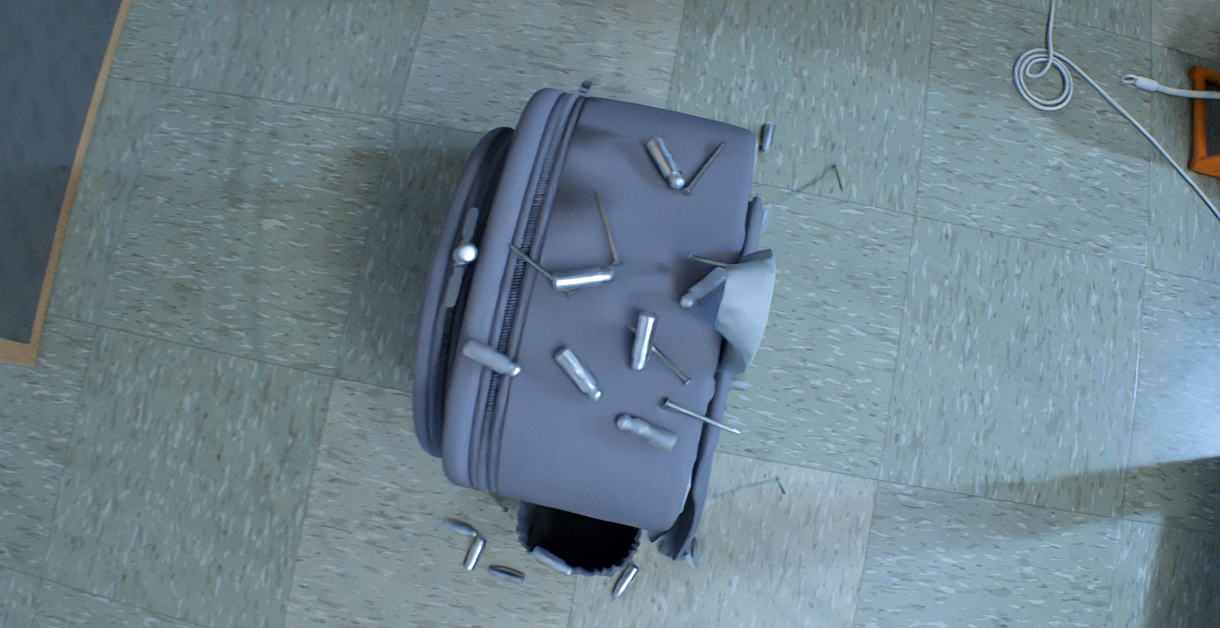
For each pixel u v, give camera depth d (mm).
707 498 923
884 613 903
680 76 999
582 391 520
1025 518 919
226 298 957
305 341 949
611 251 535
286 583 907
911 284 961
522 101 994
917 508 921
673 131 572
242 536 915
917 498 923
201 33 1010
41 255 918
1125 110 997
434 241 967
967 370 945
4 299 863
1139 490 923
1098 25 1015
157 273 961
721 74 1000
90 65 949
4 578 904
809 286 960
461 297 565
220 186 978
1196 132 980
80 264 963
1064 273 964
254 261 964
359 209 973
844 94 997
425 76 999
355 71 1000
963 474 927
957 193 978
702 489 713
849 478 927
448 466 561
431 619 902
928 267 964
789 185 979
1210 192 981
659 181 550
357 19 1011
